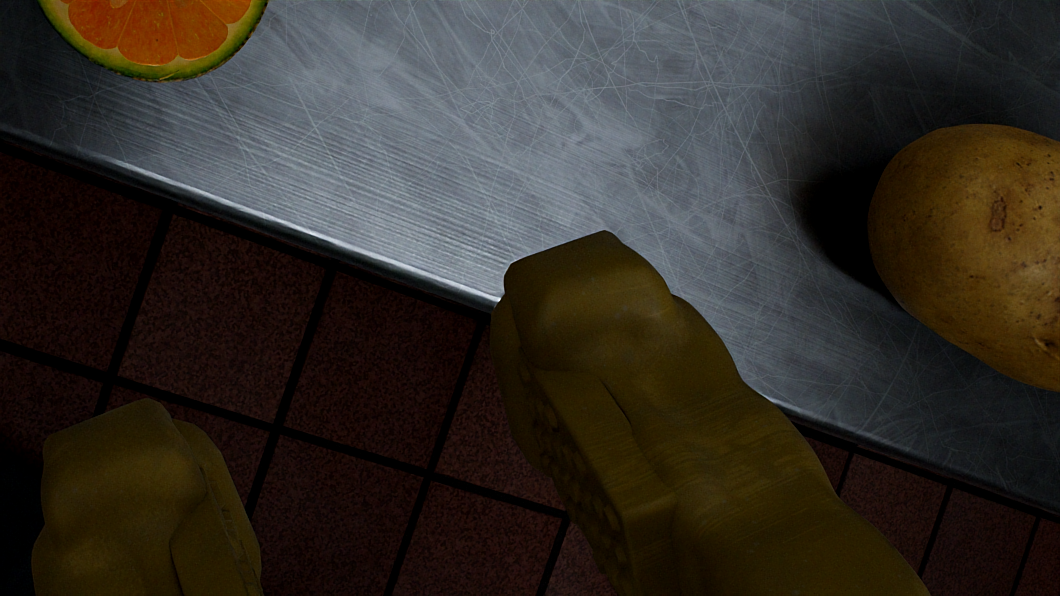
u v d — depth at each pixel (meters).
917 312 0.398
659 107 0.394
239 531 0.148
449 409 1.363
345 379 1.313
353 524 1.332
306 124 0.353
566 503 0.149
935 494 1.627
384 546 1.347
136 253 1.220
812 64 0.413
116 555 0.134
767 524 0.123
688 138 0.399
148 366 1.235
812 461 0.129
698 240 0.404
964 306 0.384
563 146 0.383
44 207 1.183
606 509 0.128
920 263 0.384
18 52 0.322
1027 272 0.375
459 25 0.367
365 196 0.361
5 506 1.075
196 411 1.258
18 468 1.085
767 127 0.409
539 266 0.148
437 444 1.361
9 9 0.320
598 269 0.145
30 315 1.188
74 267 1.199
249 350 1.272
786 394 0.422
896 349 0.438
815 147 0.417
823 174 0.419
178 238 1.234
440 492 1.365
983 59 0.440
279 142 0.350
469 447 1.372
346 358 1.311
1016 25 0.445
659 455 0.130
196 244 1.241
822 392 0.428
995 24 0.441
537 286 0.145
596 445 0.134
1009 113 0.447
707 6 0.396
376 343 1.321
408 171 0.365
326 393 1.307
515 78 0.375
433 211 0.369
